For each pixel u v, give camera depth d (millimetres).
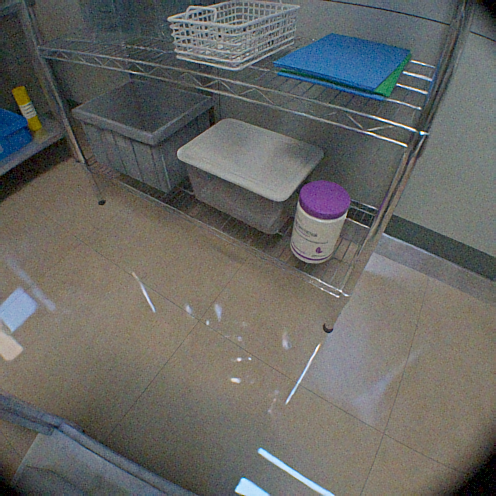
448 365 798
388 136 797
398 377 787
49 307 956
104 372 817
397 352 835
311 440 696
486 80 573
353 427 710
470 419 692
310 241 723
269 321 915
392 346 848
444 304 930
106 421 730
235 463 667
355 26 666
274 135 894
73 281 1026
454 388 753
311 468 654
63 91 1614
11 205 1311
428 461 639
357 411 735
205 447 692
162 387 790
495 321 876
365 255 606
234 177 763
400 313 918
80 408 749
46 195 1349
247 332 893
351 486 621
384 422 712
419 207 875
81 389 783
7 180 1446
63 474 527
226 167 792
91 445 578
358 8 636
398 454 659
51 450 557
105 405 757
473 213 783
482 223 783
